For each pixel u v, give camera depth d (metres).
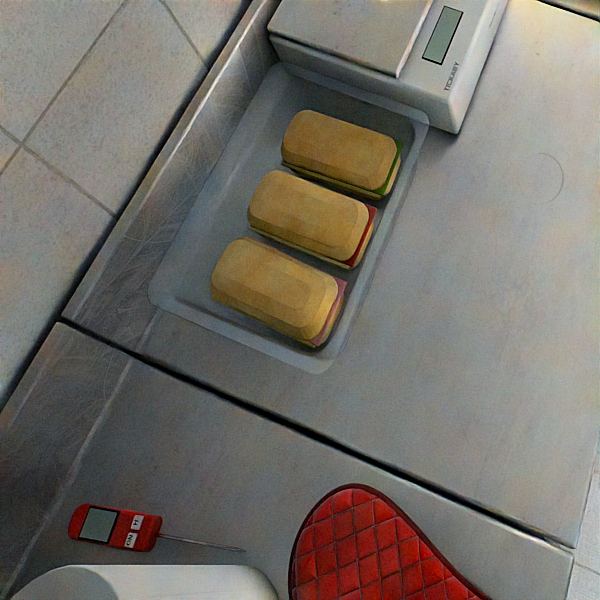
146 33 0.632
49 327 0.597
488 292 0.722
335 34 0.760
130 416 0.652
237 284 0.663
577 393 0.678
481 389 0.676
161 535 0.598
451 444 0.652
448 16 0.792
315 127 0.746
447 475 0.639
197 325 0.694
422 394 0.672
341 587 0.571
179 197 0.690
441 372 0.682
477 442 0.654
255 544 0.608
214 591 0.491
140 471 0.631
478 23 0.791
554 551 0.614
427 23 0.788
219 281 0.666
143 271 0.662
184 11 0.674
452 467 0.643
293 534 0.612
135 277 0.653
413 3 0.784
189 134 0.684
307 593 0.568
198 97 0.697
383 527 0.592
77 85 0.571
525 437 0.657
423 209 0.763
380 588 0.571
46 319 0.592
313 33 0.759
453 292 0.721
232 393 0.666
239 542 0.608
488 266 0.735
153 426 0.649
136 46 0.624
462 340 0.698
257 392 0.667
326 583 0.572
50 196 0.568
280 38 0.770
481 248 0.744
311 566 0.577
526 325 0.707
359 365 0.682
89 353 0.617
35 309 0.578
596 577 1.420
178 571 0.470
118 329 0.646
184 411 0.656
